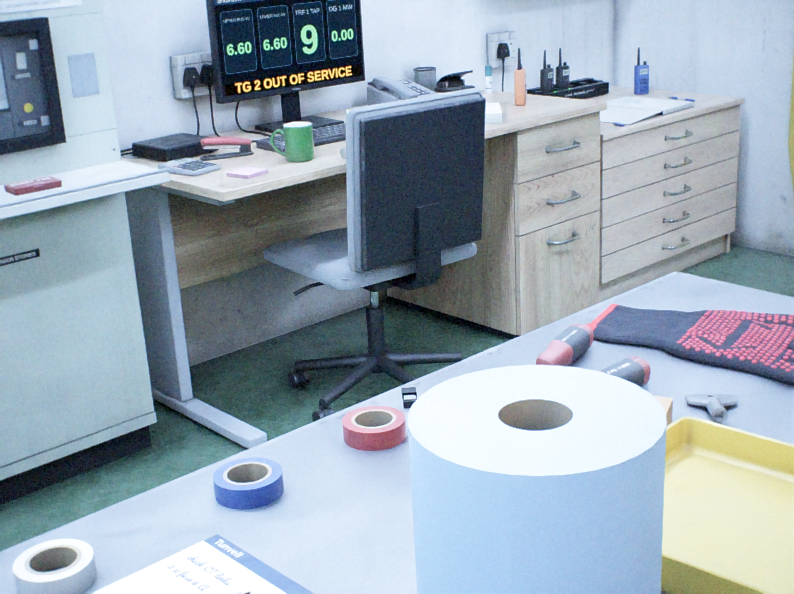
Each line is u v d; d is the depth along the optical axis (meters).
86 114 2.654
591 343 1.255
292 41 3.356
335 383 3.365
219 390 3.362
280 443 1.079
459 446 0.611
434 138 2.820
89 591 0.851
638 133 3.790
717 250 4.362
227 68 3.239
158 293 3.122
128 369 2.883
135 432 2.974
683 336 1.243
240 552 0.881
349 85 3.761
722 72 4.337
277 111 3.582
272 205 3.434
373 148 2.714
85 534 0.933
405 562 0.867
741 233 4.464
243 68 3.272
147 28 3.207
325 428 1.105
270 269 3.698
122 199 2.768
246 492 0.954
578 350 1.228
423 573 0.650
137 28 3.186
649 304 1.396
